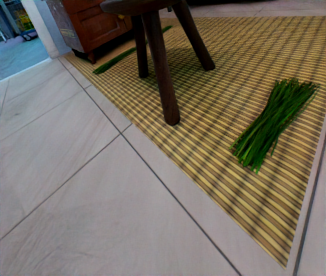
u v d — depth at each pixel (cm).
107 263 23.0
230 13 103.6
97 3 88.2
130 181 31.8
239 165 28.5
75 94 68.3
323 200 22.5
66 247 25.8
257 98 39.9
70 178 36.0
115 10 35.9
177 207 26.3
